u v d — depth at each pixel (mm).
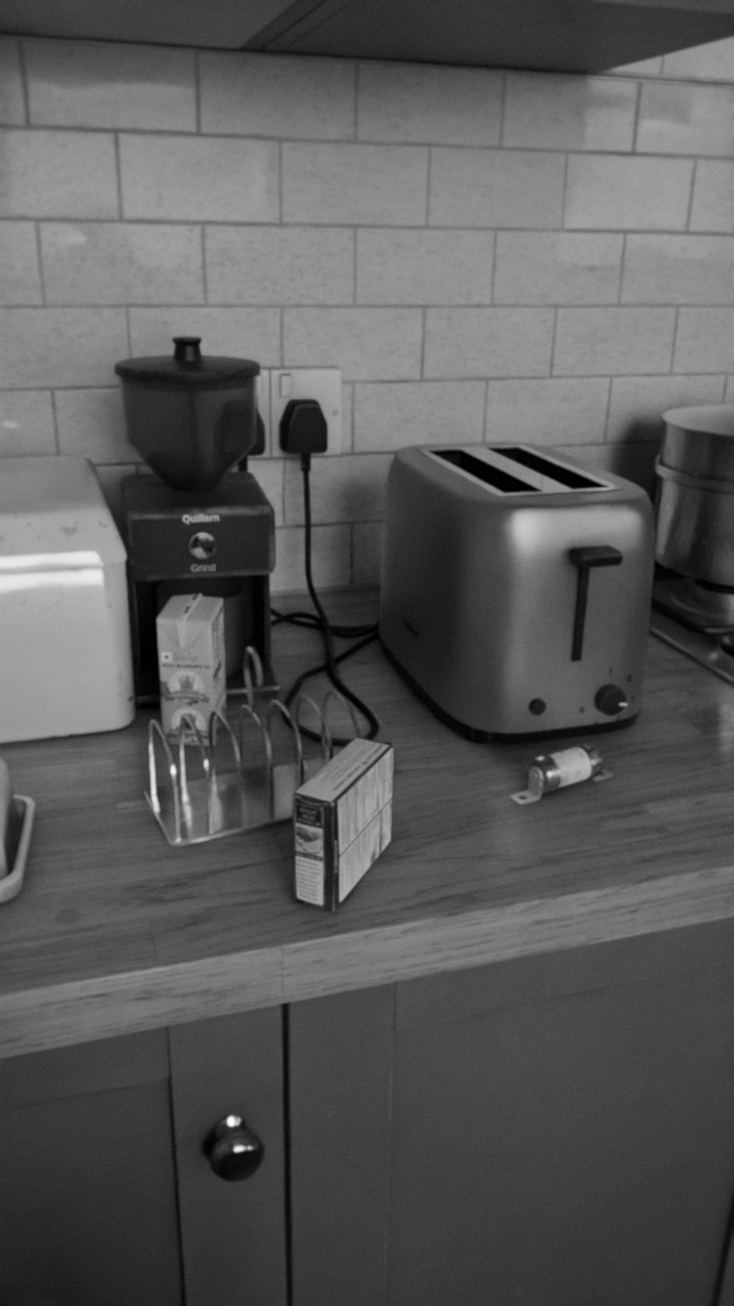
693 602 1115
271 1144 685
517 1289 828
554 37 854
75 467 903
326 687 913
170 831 683
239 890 630
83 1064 619
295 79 967
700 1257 886
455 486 801
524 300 1108
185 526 828
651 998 755
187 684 786
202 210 983
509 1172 776
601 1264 849
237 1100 663
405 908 616
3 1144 631
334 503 1126
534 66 1002
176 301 1005
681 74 1072
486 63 990
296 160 992
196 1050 639
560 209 1085
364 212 1028
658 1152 819
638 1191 829
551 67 1006
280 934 591
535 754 802
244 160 979
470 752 803
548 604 768
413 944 609
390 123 1006
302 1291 744
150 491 875
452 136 1027
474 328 1103
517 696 788
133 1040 623
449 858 666
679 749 815
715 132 1105
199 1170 675
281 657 975
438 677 838
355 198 1020
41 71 906
